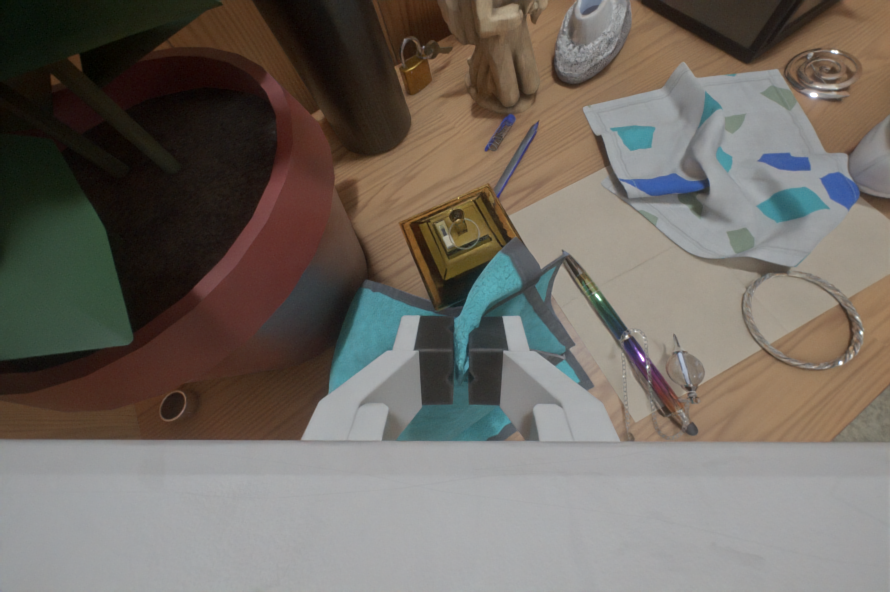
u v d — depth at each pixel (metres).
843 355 0.217
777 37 0.308
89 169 0.175
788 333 0.229
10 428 0.325
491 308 0.103
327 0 0.209
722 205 0.251
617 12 0.305
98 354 0.116
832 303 0.233
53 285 0.086
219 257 0.147
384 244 0.291
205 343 0.130
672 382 0.225
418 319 0.095
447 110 0.344
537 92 0.341
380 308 0.211
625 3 0.309
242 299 0.132
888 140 0.235
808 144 0.282
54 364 0.138
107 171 0.166
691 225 0.265
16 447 0.051
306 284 0.170
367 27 0.240
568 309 0.252
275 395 0.251
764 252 0.234
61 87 0.180
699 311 0.241
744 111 0.302
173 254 0.148
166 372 0.129
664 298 0.247
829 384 0.215
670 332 0.237
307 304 0.181
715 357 0.228
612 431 0.062
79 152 0.155
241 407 0.250
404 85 0.353
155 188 0.164
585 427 0.062
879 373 0.214
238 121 0.180
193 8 0.103
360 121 0.291
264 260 0.134
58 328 0.082
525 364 0.078
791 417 0.210
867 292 0.234
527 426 0.080
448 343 0.086
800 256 0.233
